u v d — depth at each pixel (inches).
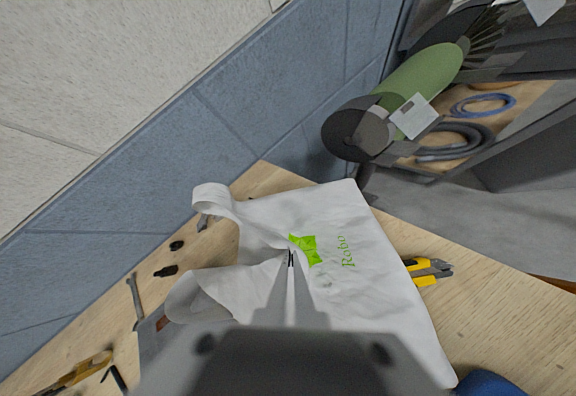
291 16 9.04
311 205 9.25
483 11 8.51
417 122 12.61
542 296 5.14
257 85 10.62
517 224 27.67
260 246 10.63
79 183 8.37
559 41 12.68
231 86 9.64
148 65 6.93
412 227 7.60
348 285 6.49
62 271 11.20
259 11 8.01
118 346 11.44
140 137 8.58
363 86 18.82
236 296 7.15
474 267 6.10
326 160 28.09
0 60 4.92
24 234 8.37
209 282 7.22
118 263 14.04
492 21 8.74
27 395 12.81
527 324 5.00
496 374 4.71
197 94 8.90
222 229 13.10
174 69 7.54
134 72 6.82
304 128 17.41
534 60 14.14
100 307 14.66
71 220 9.30
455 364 5.18
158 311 10.94
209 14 7.01
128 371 10.08
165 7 6.15
